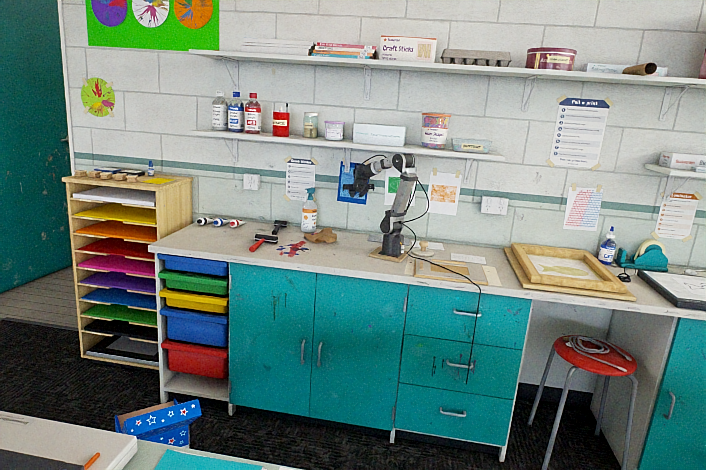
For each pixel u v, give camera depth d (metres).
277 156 2.383
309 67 2.250
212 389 2.219
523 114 2.147
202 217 2.334
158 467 0.966
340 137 2.156
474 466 1.977
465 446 2.070
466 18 2.088
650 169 2.057
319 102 2.283
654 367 1.850
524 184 2.221
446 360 1.915
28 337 2.724
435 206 2.313
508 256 2.135
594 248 2.240
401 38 2.000
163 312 2.090
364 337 1.955
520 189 2.230
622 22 1.994
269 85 2.302
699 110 2.028
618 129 2.098
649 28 1.984
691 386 1.783
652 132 2.079
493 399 1.930
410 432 2.098
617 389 2.145
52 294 3.295
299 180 2.393
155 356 2.479
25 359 2.507
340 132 2.147
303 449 2.006
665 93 2.029
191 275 2.043
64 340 2.719
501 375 1.899
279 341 2.025
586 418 2.345
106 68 2.416
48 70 3.390
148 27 2.327
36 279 3.525
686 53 1.984
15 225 3.288
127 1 2.312
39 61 3.310
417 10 2.113
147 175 2.442
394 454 2.014
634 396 1.845
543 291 1.783
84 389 2.296
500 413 1.941
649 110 2.059
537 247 2.188
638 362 1.981
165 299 2.140
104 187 2.450
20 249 3.350
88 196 2.255
